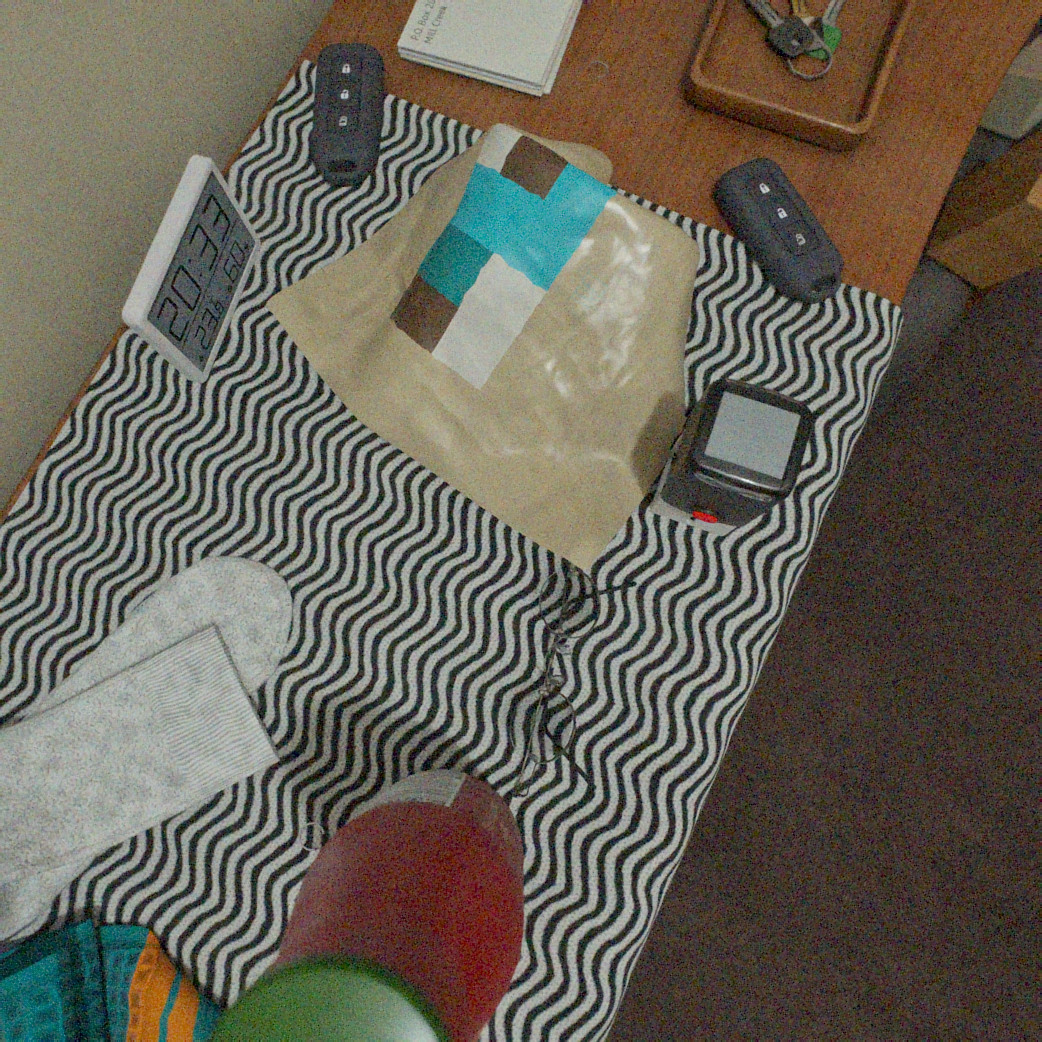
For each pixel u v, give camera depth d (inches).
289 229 16.01
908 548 47.19
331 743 13.75
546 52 16.53
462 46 16.58
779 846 43.50
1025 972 42.15
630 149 16.42
